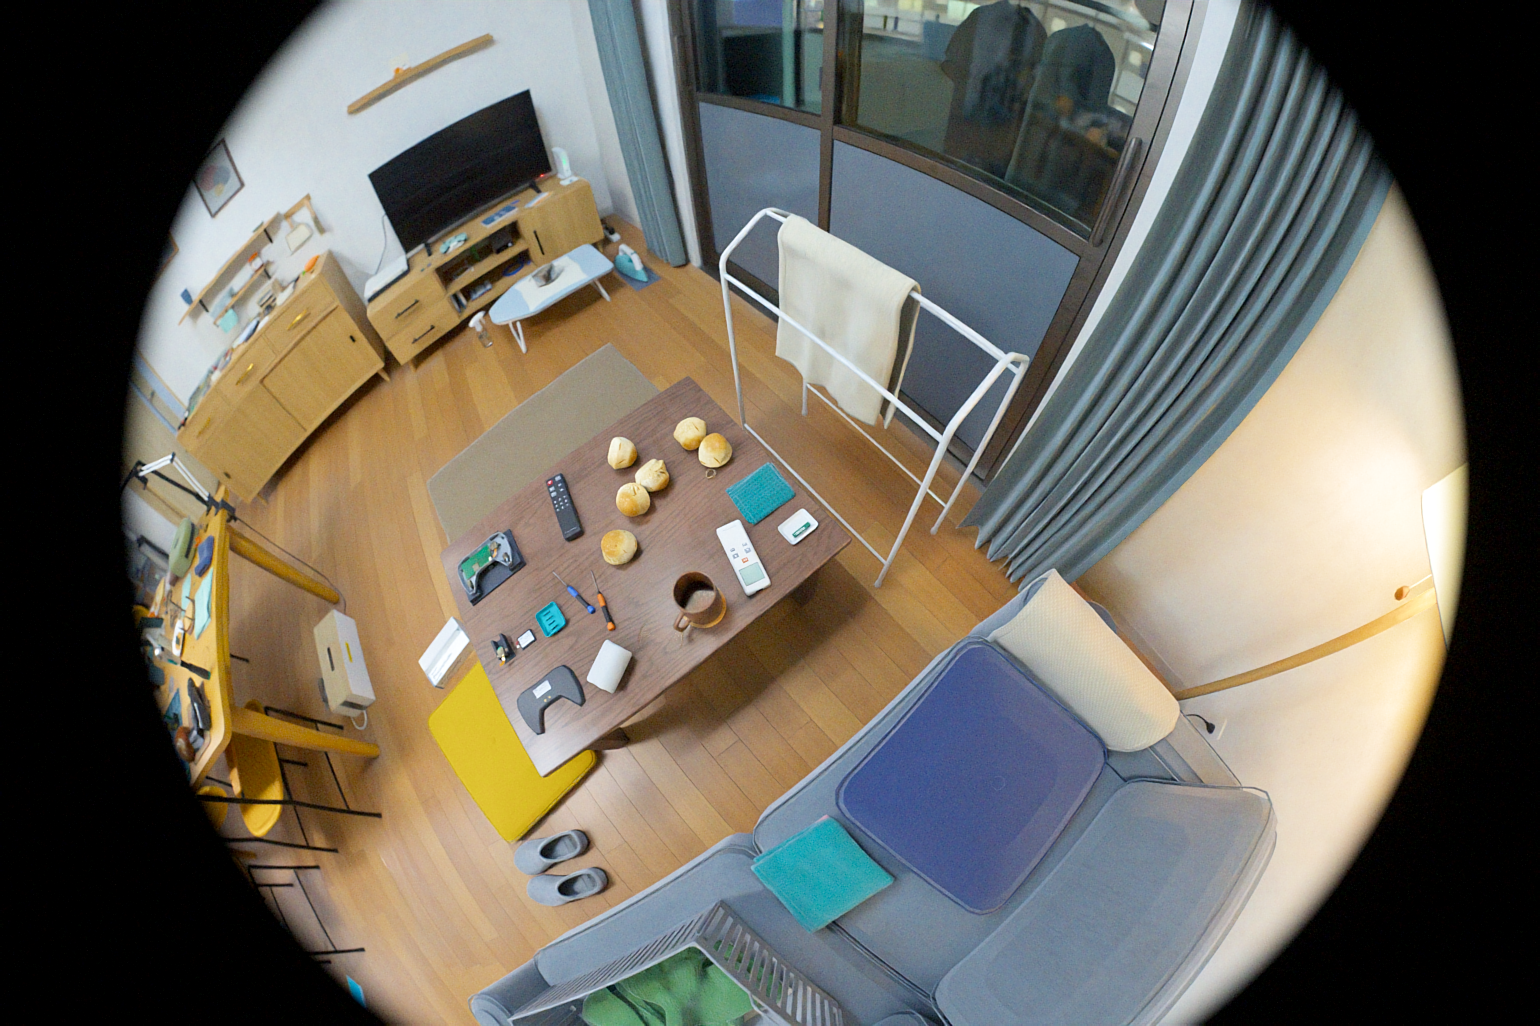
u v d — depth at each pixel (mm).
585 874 856
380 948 510
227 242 718
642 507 928
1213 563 804
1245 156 291
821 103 986
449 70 1149
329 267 1252
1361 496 386
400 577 1288
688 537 939
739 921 556
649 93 1422
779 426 1604
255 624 1082
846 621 1265
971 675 728
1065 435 860
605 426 1607
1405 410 247
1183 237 449
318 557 1300
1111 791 657
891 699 1150
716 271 2084
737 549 902
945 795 599
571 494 990
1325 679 465
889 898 590
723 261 912
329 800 792
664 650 820
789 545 931
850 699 1154
